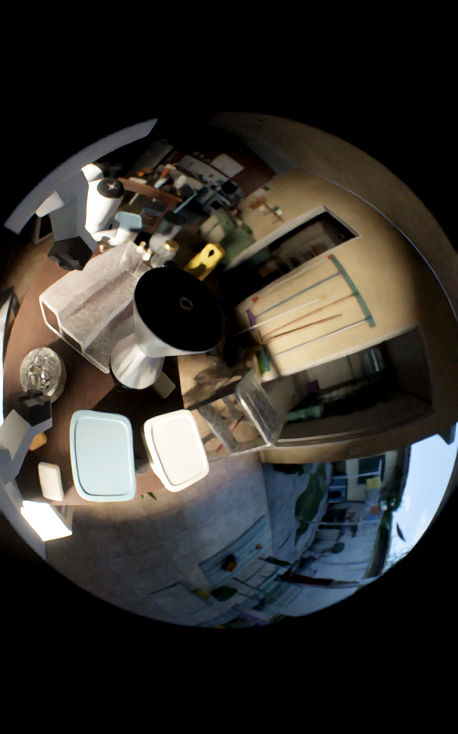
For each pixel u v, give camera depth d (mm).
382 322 912
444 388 375
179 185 1119
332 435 1343
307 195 1153
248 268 2670
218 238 1926
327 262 1241
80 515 452
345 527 1984
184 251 2039
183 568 634
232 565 851
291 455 1530
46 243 557
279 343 1723
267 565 1150
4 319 173
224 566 818
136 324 119
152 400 439
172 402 482
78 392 297
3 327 173
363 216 720
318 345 1403
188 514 995
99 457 221
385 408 1243
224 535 1085
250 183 2474
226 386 806
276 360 1748
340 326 1231
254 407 796
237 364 2042
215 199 2741
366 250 874
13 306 245
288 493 2027
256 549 1204
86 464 196
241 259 2207
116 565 327
